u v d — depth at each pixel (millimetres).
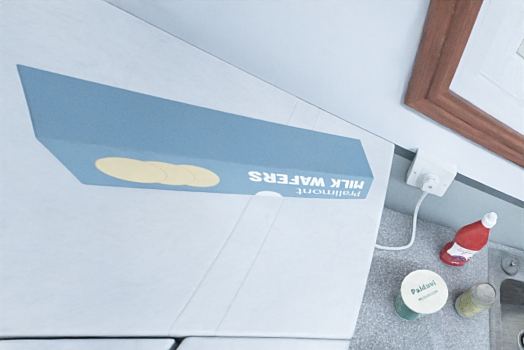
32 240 242
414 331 610
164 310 251
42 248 242
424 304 539
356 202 377
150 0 406
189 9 409
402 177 637
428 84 454
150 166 262
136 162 256
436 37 400
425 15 397
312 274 312
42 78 245
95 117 247
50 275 237
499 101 494
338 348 297
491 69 497
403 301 531
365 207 380
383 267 635
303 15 403
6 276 230
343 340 302
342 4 391
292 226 323
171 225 276
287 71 458
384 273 630
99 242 254
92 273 245
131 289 249
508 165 615
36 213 248
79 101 248
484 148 574
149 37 342
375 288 605
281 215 323
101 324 236
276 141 306
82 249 249
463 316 674
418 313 540
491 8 394
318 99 490
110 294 244
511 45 470
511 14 440
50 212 251
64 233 249
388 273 635
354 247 348
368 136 437
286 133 316
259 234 304
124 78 313
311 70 455
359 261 344
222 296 270
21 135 265
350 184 347
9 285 229
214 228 289
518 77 510
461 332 670
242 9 403
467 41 410
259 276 289
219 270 277
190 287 264
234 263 284
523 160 582
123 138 248
